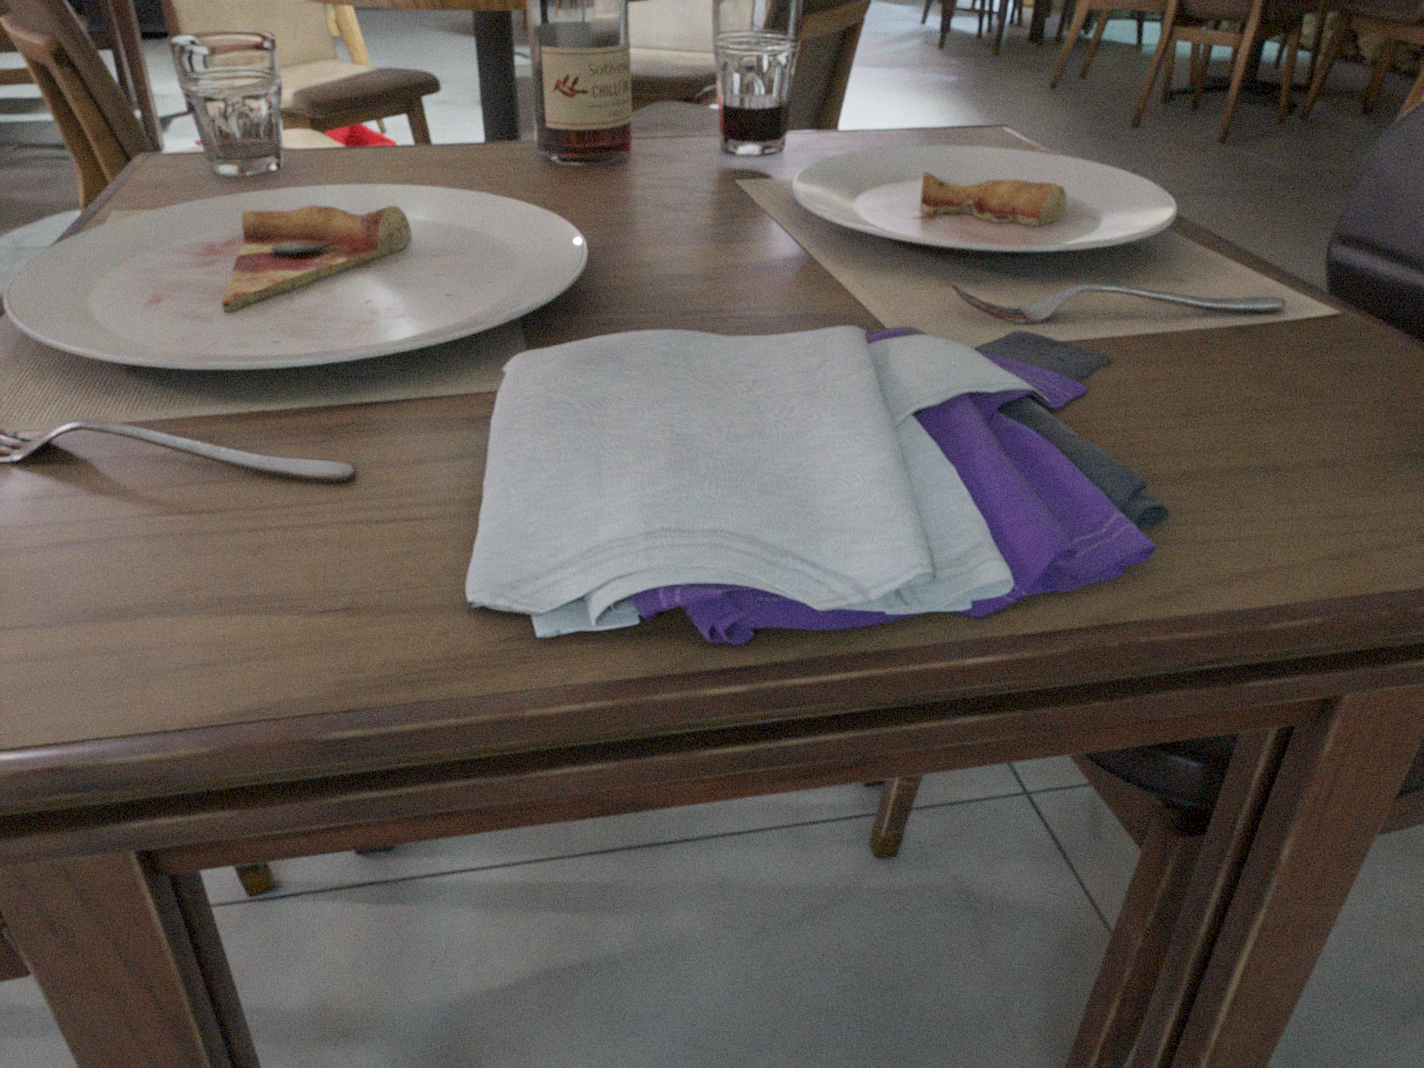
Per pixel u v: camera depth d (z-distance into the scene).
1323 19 5.207
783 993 1.137
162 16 6.184
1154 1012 0.745
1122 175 0.853
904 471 0.437
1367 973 1.163
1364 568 0.435
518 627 0.398
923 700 0.406
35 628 0.395
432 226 0.774
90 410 0.543
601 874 1.265
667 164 0.959
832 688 0.378
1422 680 0.433
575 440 0.464
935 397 0.486
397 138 4.301
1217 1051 0.689
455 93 5.054
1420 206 0.947
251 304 0.644
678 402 0.489
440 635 0.393
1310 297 0.693
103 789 0.343
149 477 0.487
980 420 0.478
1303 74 5.654
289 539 0.446
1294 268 3.083
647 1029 1.102
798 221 0.819
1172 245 0.778
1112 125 4.606
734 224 0.812
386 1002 1.124
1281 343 0.629
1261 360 0.608
